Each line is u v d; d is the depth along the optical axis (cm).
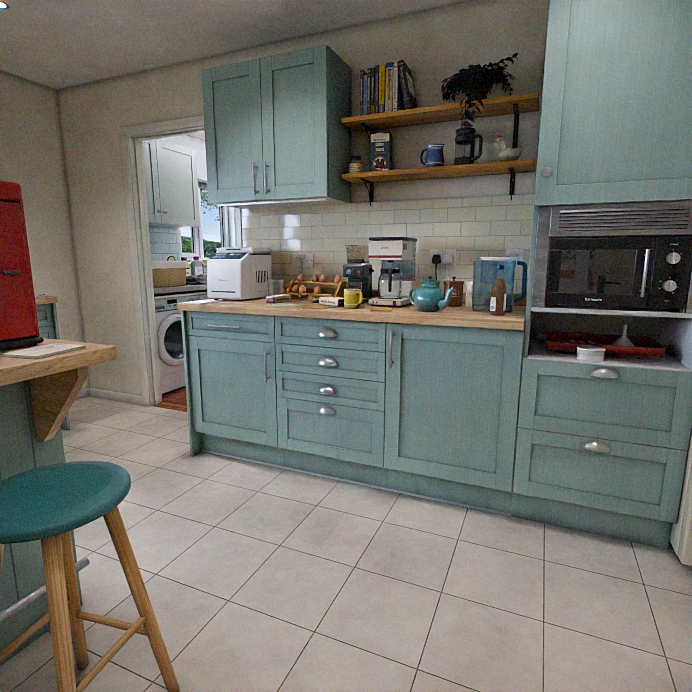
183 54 281.5
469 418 199.8
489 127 228.9
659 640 138.8
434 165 229.2
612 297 170.4
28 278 122.2
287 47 264.1
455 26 227.3
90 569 170.0
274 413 240.5
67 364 114.1
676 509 173.0
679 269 160.8
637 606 152.4
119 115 322.0
